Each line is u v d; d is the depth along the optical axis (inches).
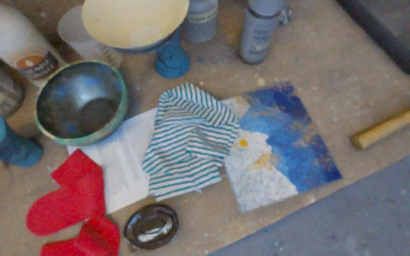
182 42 23.18
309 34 22.85
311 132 18.84
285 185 17.35
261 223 16.55
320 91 20.37
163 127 18.38
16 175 18.74
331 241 46.72
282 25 23.45
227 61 22.04
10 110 20.52
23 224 17.26
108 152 19.09
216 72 21.62
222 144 18.54
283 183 17.41
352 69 21.09
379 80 20.52
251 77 21.24
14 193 18.18
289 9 24.24
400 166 51.73
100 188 17.33
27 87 22.00
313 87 20.56
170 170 17.48
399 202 48.90
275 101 20.06
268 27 17.50
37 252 16.49
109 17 14.16
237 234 16.35
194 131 18.37
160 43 13.24
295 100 20.01
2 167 18.62
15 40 15.74
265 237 47.59
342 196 49.89
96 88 20.69
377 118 19.16
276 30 23.23
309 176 17.51
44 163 19.02
